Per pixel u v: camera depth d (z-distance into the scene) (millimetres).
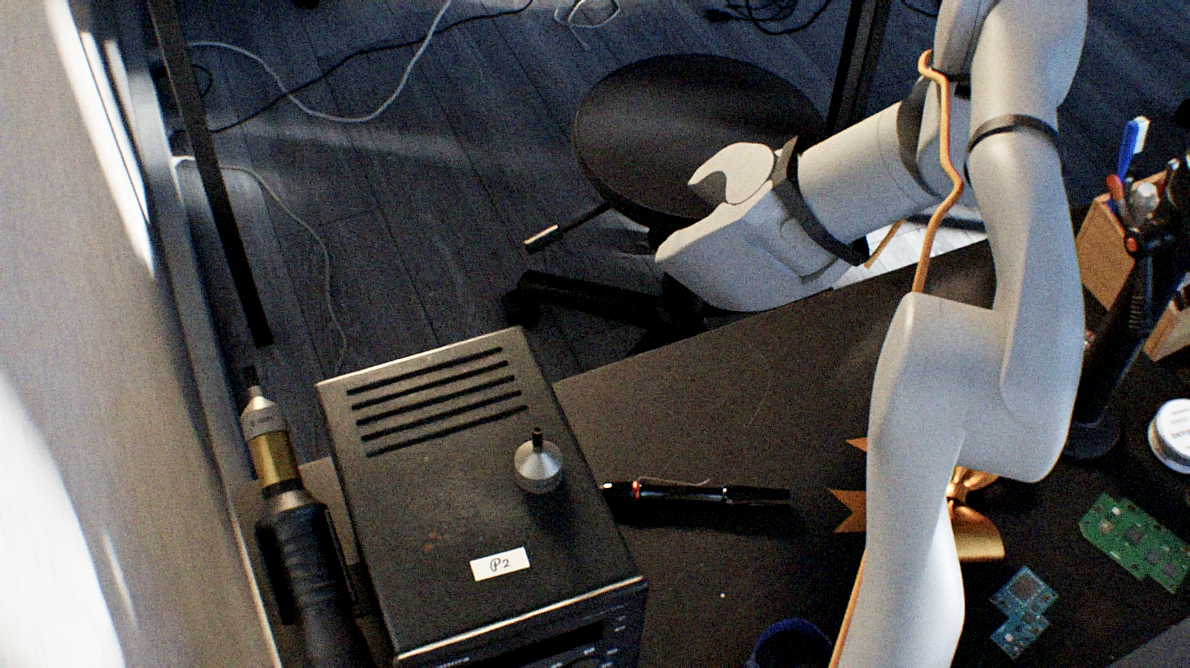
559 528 628
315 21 2388
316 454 1683
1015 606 762
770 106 1470
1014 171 439
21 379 553
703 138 1423
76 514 582
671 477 826
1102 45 2445
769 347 906
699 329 1705
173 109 2193
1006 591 769
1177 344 906
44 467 543
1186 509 756
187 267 1782
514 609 595
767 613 758
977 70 520
